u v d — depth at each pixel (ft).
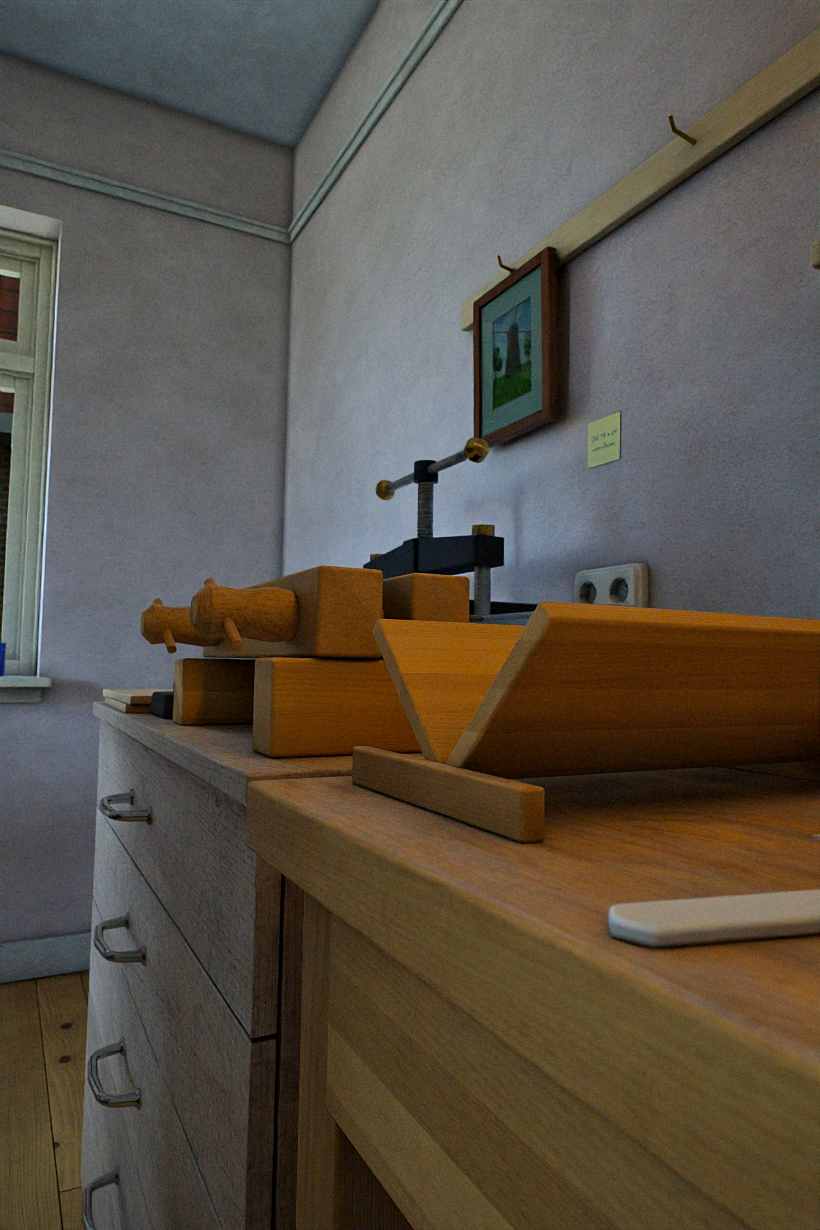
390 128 6.813
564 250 4.427
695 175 3.681
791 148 3.225
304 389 8.514
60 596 7.822
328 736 1.947
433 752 1.310
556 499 4.502
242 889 1.757
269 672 1.913
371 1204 1.327
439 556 4.168
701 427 3.578
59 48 7.781
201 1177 1.968
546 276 4.433
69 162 8.079
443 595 2.101
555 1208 0.769
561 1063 0.662
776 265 3.263
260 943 1.671
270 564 8.838
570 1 4.605
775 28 3.322
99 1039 3.761
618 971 0.610
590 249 4.337
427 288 6.052
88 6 7.275
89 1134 3.926
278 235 9.042
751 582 3.299
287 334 9.078
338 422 7.578
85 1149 4.040
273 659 1.903
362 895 1.030
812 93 3.151
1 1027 6.491
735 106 3.402
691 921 0.659
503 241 5.126
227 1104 1.783
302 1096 1.453
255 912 1.671
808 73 3.089
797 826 1.168
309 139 8.762
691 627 1.167
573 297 4.450
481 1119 0.889
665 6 3.909
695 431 3.608
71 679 7.829
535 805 1.027
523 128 4.980
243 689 2.919
